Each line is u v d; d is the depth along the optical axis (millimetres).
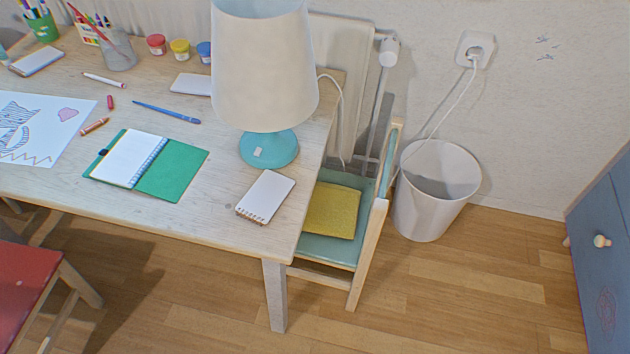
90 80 978
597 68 961
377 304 1185
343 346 1105
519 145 1197
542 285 1241
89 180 784
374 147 1345
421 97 1149
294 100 661
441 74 1077
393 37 940
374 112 1163
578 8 870
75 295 1022
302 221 748
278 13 699
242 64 601
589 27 894
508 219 1395
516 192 1350
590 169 1201
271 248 706
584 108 1052
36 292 871
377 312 1170
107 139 855
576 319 1176
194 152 836
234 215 746
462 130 1204
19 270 901
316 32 999
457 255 1298
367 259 909
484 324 1158
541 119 1109
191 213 746
